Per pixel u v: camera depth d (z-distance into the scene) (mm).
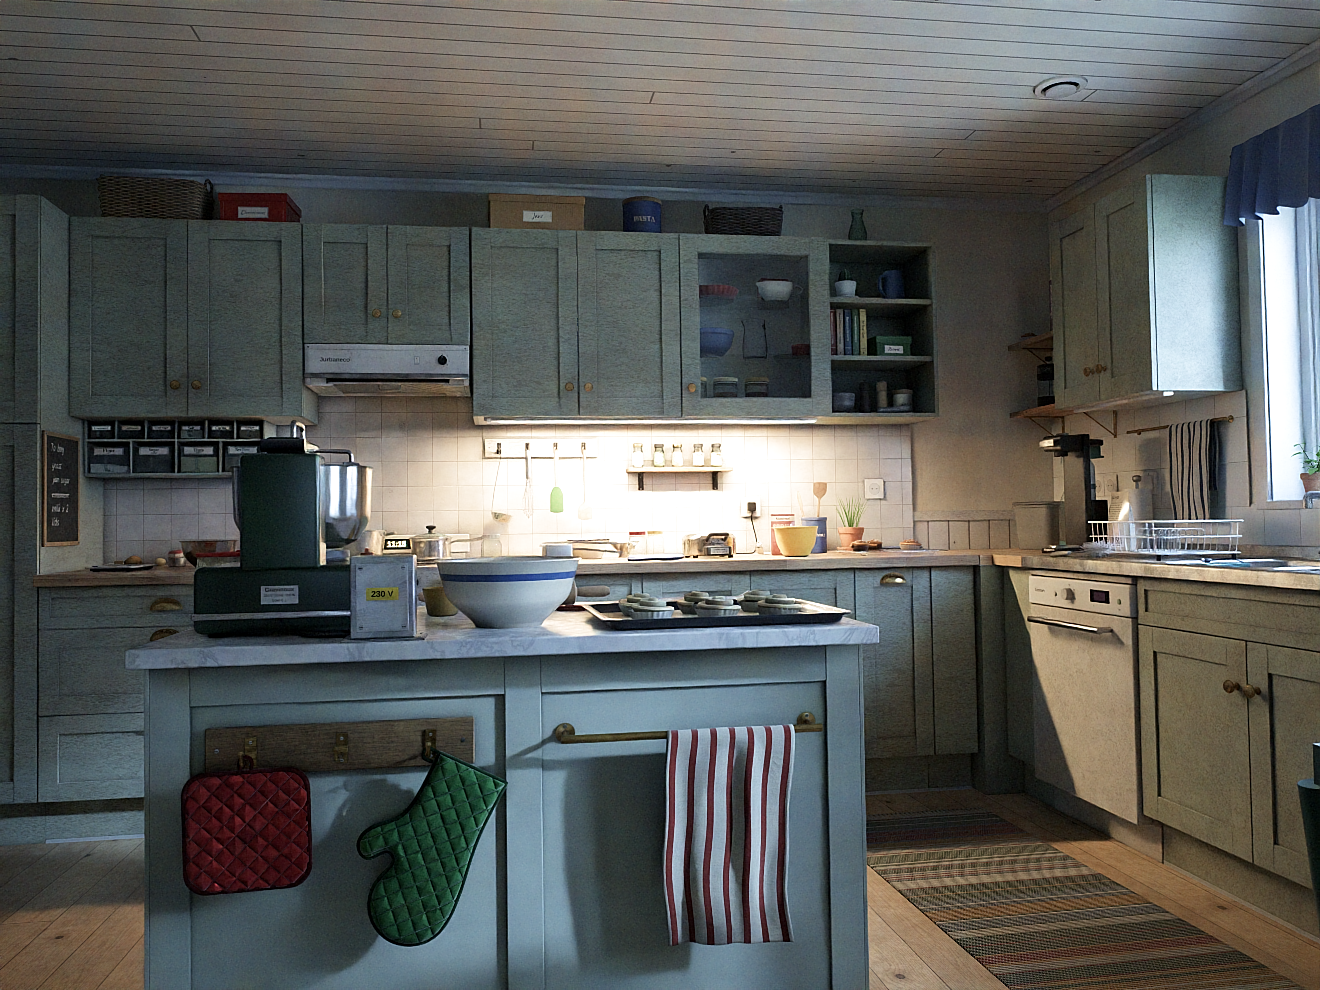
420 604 3535
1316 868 720
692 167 4073
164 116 3489
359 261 3816
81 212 3984
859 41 3019
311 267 3781
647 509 4279
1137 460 3971
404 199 4175
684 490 4305
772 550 4080
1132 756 3064
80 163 3924
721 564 3694
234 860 1577
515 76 3220
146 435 3794
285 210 3831
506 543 4184
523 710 1703
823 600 3798
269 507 1713
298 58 3073
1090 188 4271
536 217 3953
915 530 4466
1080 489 3870
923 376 4281
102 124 3550
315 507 1726
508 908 1689
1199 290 3404
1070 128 3724
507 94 3354
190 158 3889
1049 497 4568
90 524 3824
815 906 1777
